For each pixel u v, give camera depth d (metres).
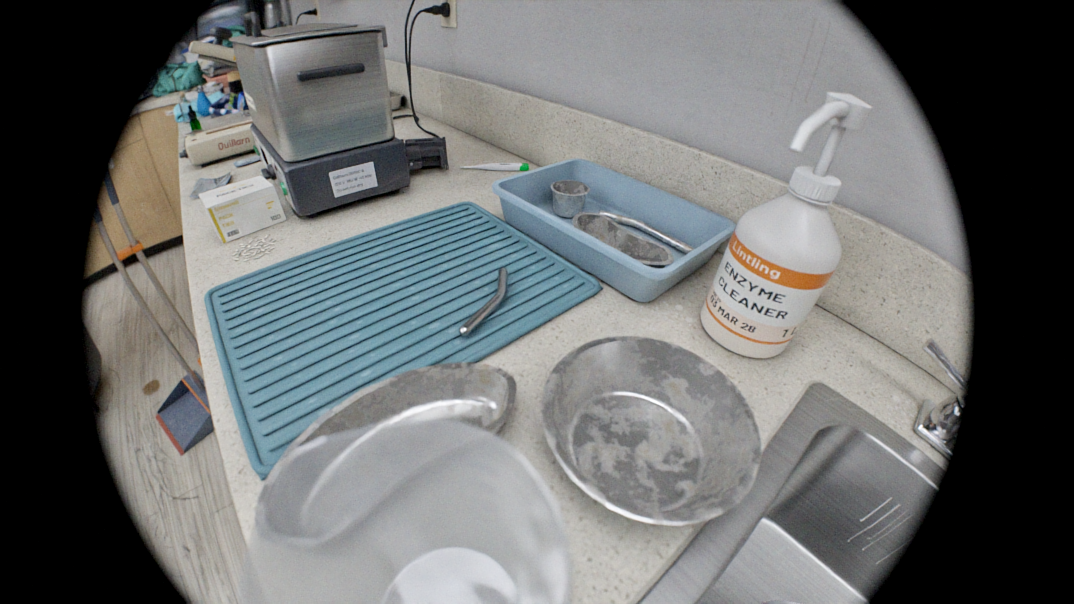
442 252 0.508
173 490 1.088
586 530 0.264
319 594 0.155
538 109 0.711
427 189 0.674
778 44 0.393
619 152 0.613
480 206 0.631
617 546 0.256
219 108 0.944
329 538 0.169
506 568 0.234
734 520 0.267
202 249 0.514
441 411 0.333
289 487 0.143
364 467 0.169
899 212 0.368
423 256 0.505
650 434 0.323
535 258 0.505
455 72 0.892
